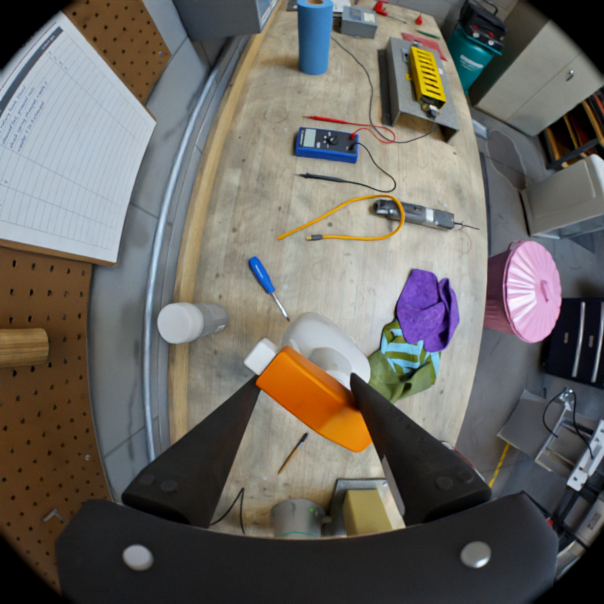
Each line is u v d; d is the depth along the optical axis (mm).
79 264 216
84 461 206
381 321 572
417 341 547
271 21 565
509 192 1458
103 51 122
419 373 554
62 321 196
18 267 128
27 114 78
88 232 214
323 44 444
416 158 569
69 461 179
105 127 184
